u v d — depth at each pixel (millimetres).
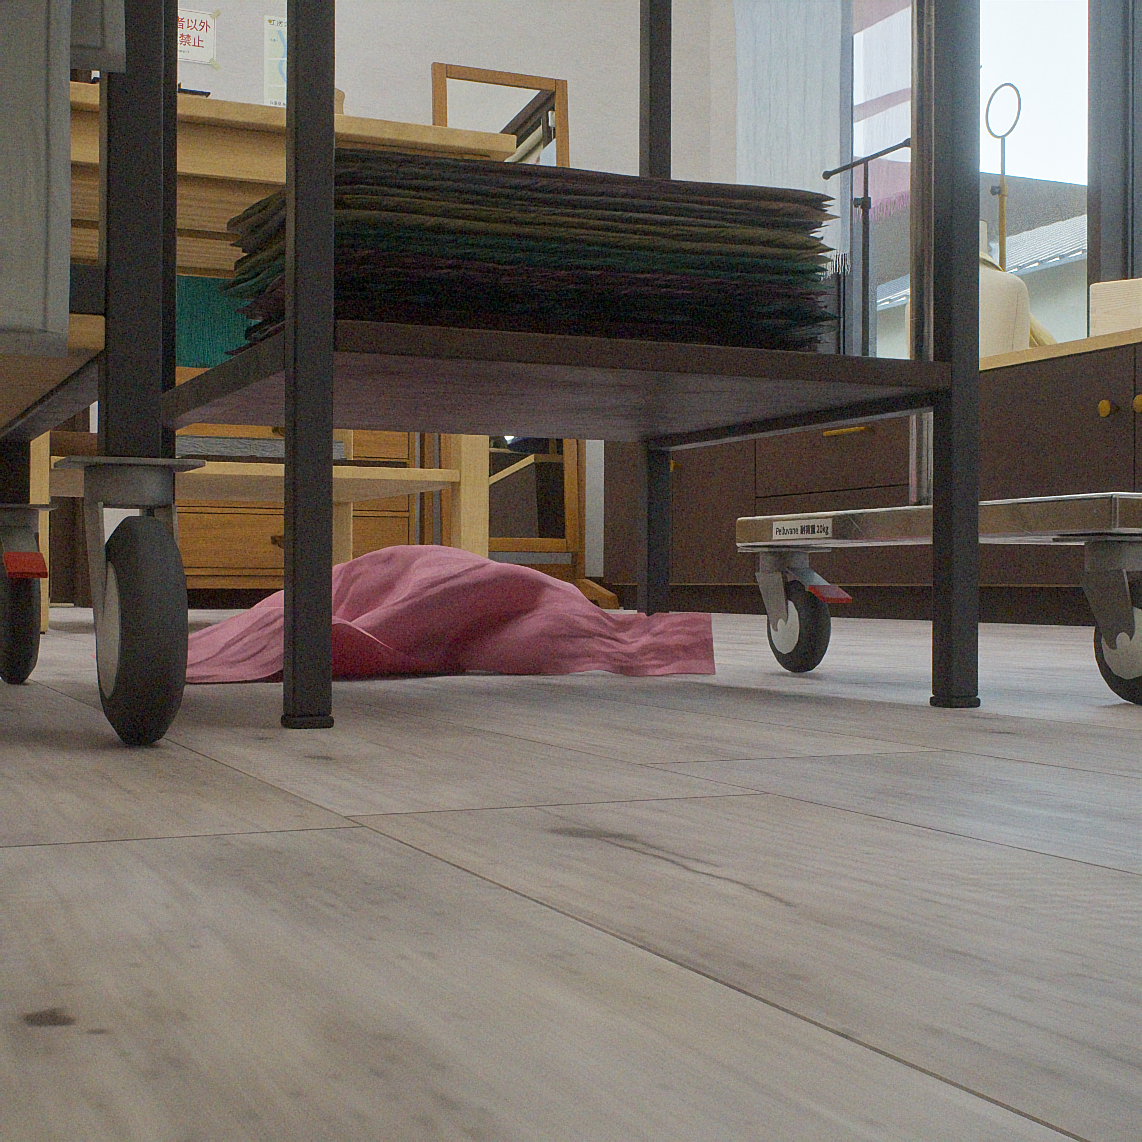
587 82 5328
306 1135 218
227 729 820
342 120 2425
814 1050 259
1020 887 399
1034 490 3061
